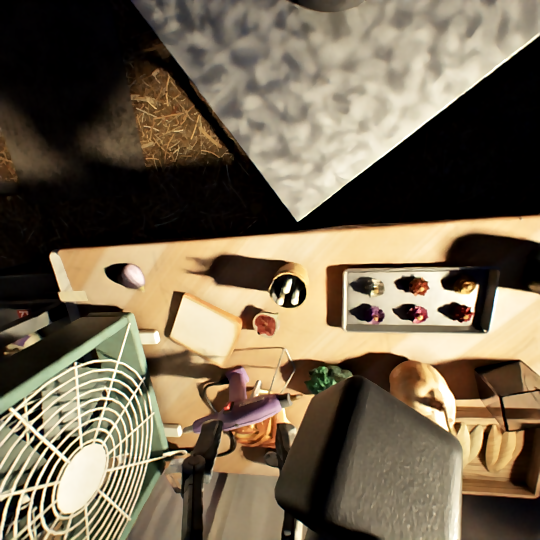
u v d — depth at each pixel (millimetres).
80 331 487
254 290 533
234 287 537
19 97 1221
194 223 1284
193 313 551
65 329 502
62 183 1314
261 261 513
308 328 540
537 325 476
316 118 431
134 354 571
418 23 379
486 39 374
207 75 435
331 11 386
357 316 515
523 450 548
